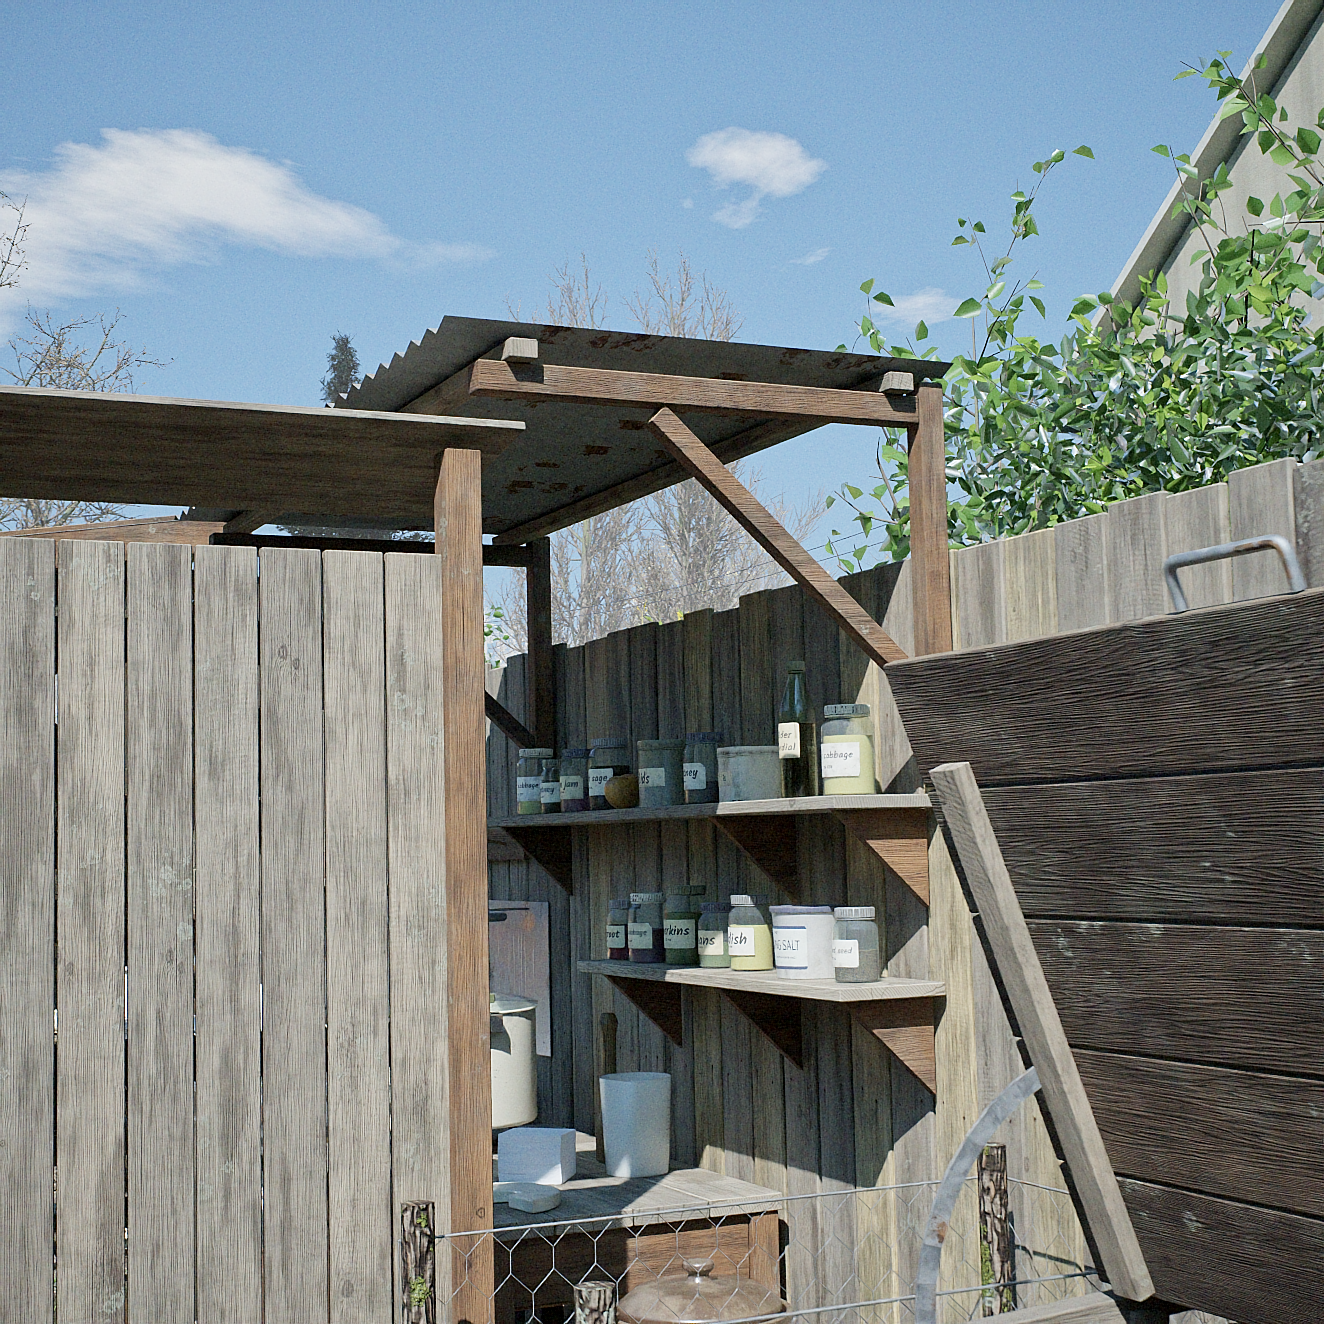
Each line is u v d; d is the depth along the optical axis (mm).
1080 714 1885
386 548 4629
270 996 2745
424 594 2890
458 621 2882
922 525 3249
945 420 4647
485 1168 2827
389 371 3193
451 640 2875
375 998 2807
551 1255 3493
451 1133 2828
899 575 3416
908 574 3390
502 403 3438
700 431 3691
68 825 2653
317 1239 2743
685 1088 4126
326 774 2809
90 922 2653
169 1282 2655
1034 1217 3043
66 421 2732
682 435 3079
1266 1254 1924
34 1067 2607
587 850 4607
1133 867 1896
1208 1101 1920
